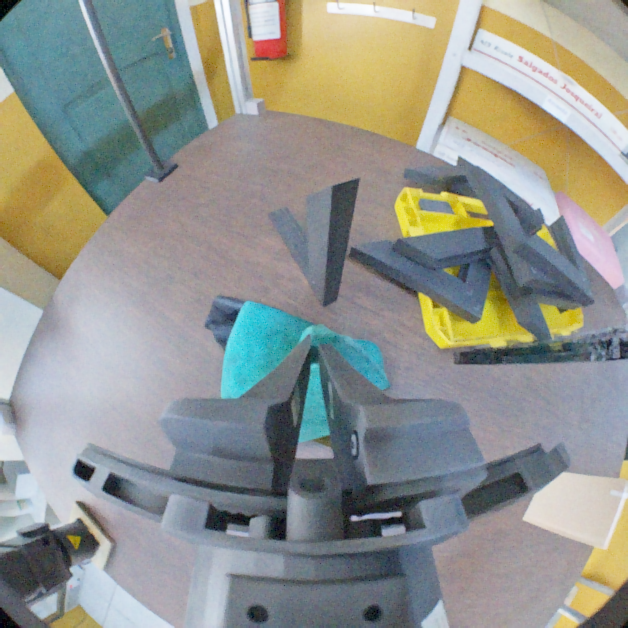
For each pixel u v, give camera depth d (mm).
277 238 317
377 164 390
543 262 174
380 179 372
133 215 344
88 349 249
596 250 382
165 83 680
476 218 318
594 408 221
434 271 252
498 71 213
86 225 691
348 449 64
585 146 351
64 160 472
